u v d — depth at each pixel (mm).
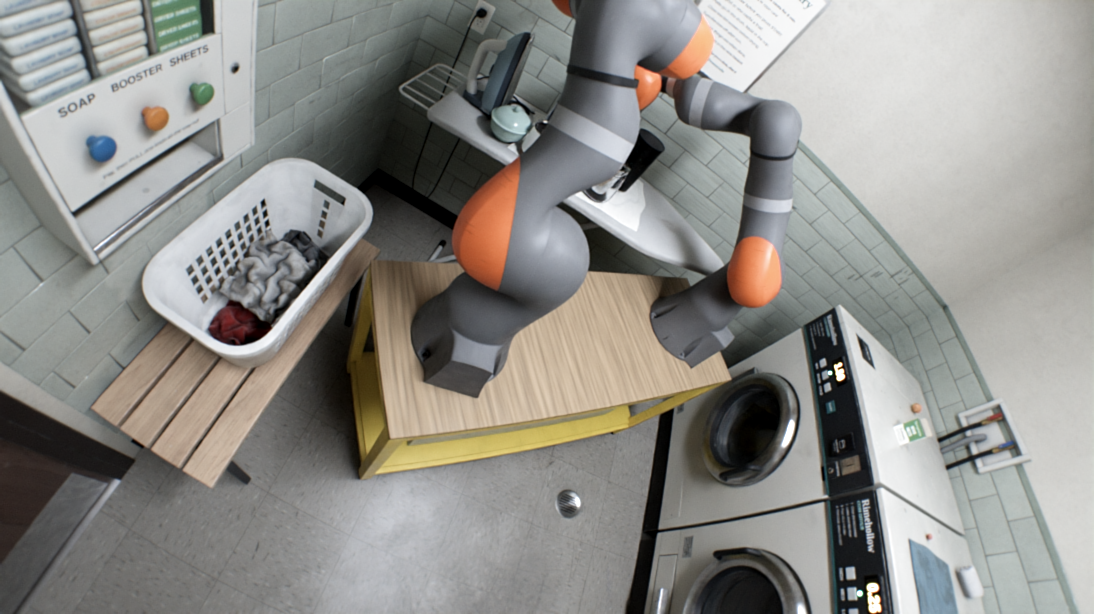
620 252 1899
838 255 1555
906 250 1429
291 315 785
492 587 1280
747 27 1088
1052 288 1119
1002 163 1062
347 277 1174
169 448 713
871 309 1684
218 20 443
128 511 859
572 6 676
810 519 1008
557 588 1378
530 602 1305
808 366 1340
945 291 1486
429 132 1701
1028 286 1210
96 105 342
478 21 1304
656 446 1960
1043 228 1139
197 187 750
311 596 1004
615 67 519
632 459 1870
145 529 862
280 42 740
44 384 532
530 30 1293
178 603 814
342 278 1164
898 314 1651
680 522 1471
